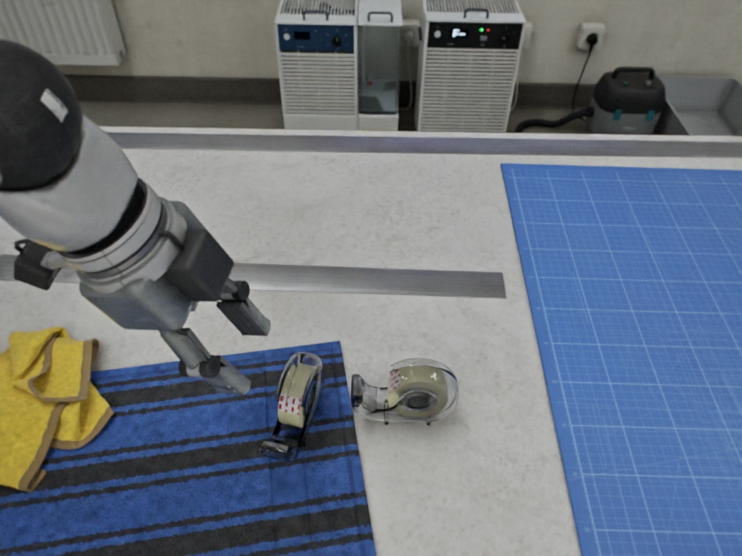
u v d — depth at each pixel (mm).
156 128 949
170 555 492
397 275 726
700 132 2397
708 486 544
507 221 806
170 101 2480
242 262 741
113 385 607
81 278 364
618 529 515
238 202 823
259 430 575
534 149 924
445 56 2028
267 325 490
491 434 581
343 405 596
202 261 367
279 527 510
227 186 848
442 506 530
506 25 1956
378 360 640
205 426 576
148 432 571
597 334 667
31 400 571
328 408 593
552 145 933
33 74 282
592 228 795
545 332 668
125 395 599
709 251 768
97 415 575
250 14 2261
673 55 2376
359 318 681
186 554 493
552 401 605
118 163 343
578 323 678
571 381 622
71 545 497
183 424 577
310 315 683
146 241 351
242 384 459
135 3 2232
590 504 530
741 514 527
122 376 615
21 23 2154
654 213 820
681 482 546
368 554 496
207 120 2391
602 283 724
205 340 655
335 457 556
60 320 670
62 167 310
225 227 786
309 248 761
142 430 572
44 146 287
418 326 675
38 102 281
